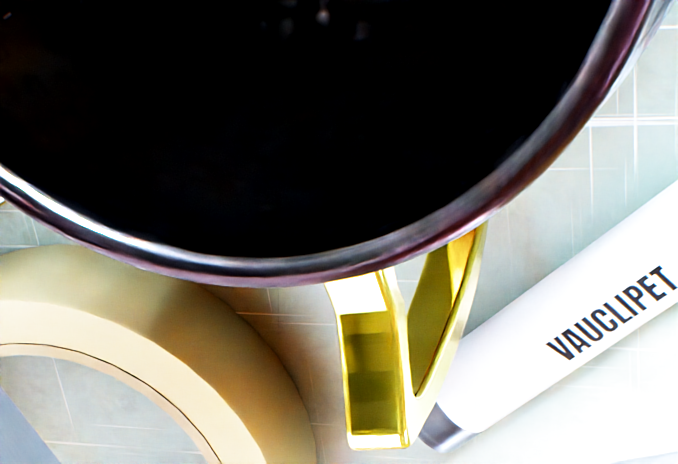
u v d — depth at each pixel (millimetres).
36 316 253
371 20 200
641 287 220
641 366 248
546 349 233
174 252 139
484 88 178
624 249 220
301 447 273
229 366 257
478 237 200
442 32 195
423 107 182
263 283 138
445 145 169
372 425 160
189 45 189
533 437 265
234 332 264
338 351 266
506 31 188
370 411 160
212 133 177
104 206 150
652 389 251
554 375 237
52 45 170
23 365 293
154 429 293
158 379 253
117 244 140
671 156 223
